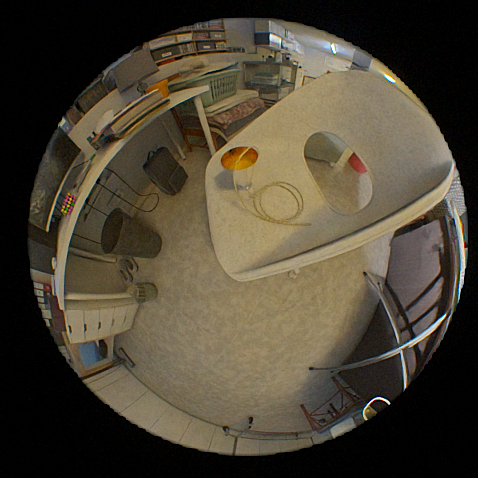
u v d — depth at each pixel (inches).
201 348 25.94
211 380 22.19
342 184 38.02
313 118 10.78
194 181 40.09
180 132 35.91
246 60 22.29
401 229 32.00
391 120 3.02
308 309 28.16
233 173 8.82
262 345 26.04
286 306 28.81
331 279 29.85
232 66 14.42
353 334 24.07
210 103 21.91
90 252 21.24
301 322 27.29
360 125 6.80
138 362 21.80
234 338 26.90
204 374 22.94
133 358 22.09
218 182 15.25
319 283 29.84
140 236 24.63
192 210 36.95
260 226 13.35
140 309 28.84
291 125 12.60
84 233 18.78
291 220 13.37
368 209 8.64
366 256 30.67
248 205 14.11
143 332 26.47
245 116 30.81
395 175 5.48
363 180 38.82
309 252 8.17
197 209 36.95
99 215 23.27
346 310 26.87
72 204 6.19
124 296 23.51
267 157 15.83
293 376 21.86
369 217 7.73
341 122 8.71
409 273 16.68
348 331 24.71
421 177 2.66
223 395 19.83
